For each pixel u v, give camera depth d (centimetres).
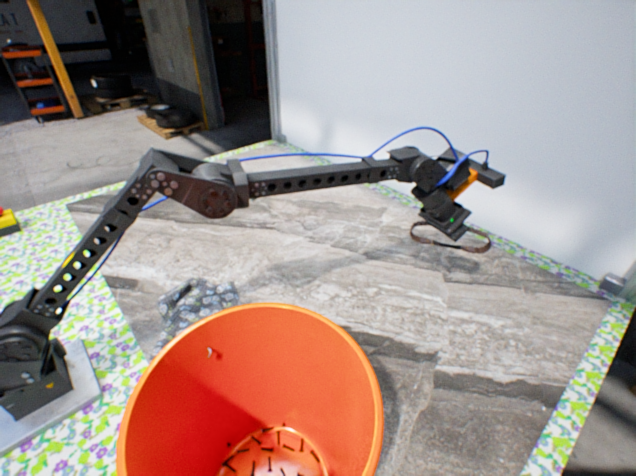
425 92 104.1
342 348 40.7
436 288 84.8
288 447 54.0
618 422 140.9
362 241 101.0
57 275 49.0
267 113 511.8
